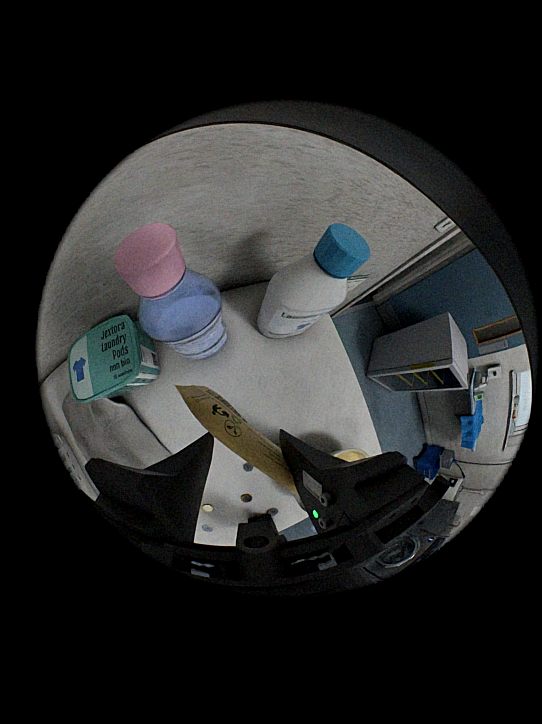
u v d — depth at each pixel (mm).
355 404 373
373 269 556
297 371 344
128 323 171
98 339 147
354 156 106
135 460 185
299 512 267
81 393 118
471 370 960
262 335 337
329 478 52
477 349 867
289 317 230
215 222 165
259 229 211
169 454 221
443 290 996
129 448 190
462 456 1086
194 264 221
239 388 299
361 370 1491
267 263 310
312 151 98
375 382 1522
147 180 63
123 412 205
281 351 343
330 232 129
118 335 163
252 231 210
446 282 939
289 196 165
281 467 84
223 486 241
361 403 380
